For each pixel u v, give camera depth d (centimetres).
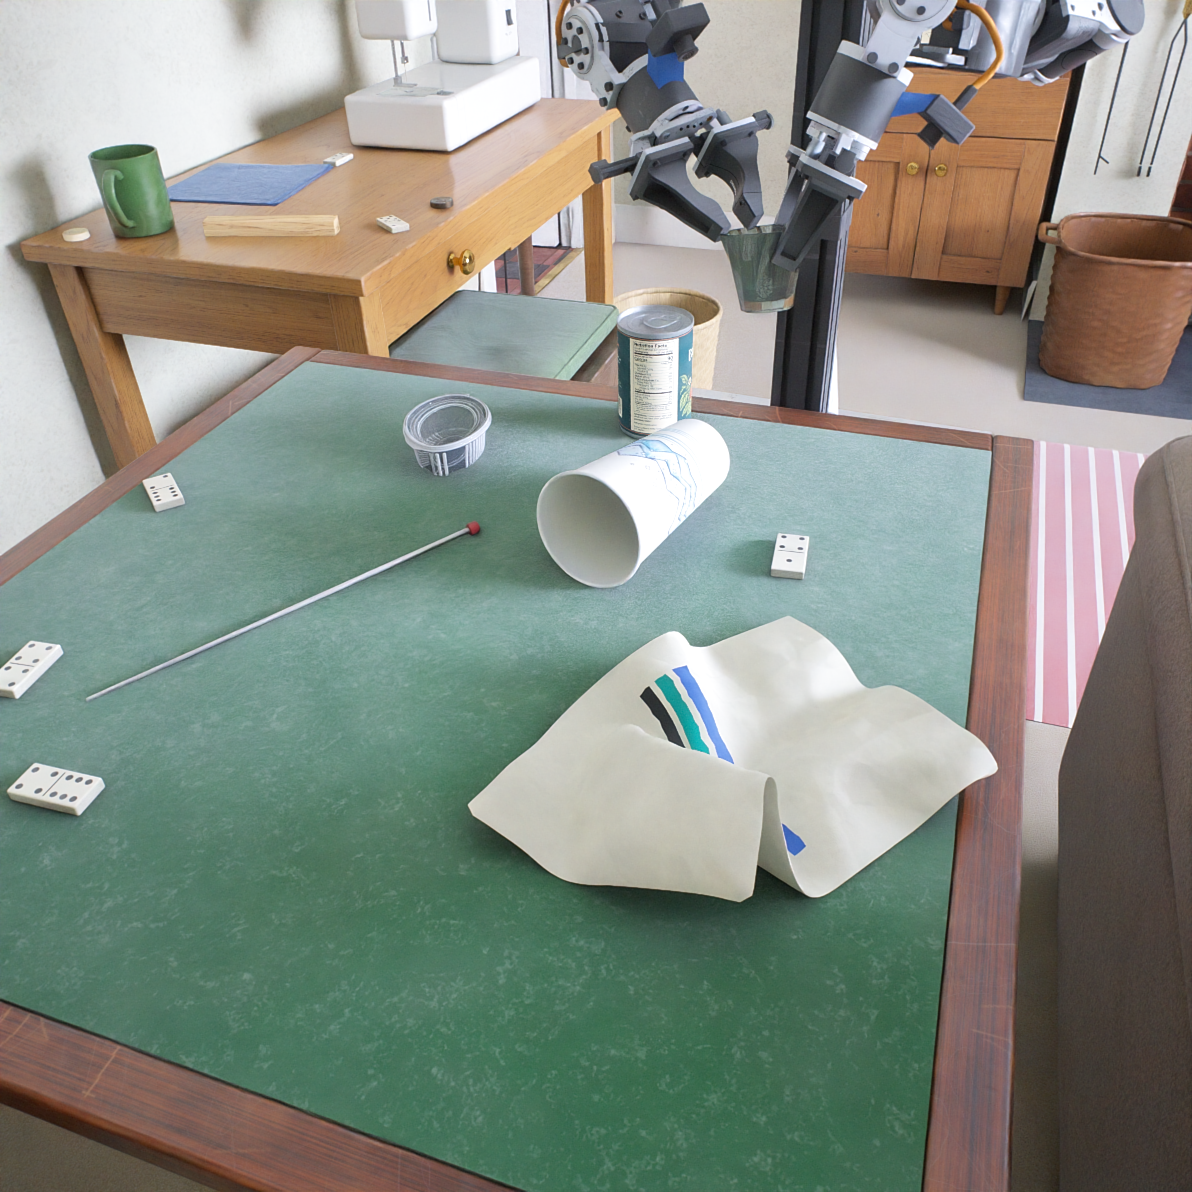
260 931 52.6
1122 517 206.8
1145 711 95.0
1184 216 293.8
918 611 72.2
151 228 131.3
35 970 51.1
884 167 276.3
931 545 78.6
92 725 65.2
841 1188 42.0
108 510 86.1
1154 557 96.1
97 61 141.0
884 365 268.4
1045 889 136.8
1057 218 270.4
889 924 51.9
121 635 72.5
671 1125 44.2
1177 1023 70.5
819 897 53.3
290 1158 43.5
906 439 92.2
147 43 148.6
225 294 129.2
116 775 61.6
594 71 82.9
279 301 127.1
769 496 85.0
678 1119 44.4
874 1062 46.2
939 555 77.6
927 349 275.6
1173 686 81.7
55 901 54.4
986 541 78.9
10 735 64.7
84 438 150.5
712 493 85.6
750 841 46.8
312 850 56.7
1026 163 263.9
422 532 82.1
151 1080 46.4
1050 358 256.1
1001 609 72.0
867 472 87.6
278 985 50.1
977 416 244.3
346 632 72.1
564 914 52.9
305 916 53.2
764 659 66.7
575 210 342.1
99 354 140.9
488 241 153.0
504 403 100.1
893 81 72.2
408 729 64.1
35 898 54.6
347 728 64.3
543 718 64.6
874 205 282.6
